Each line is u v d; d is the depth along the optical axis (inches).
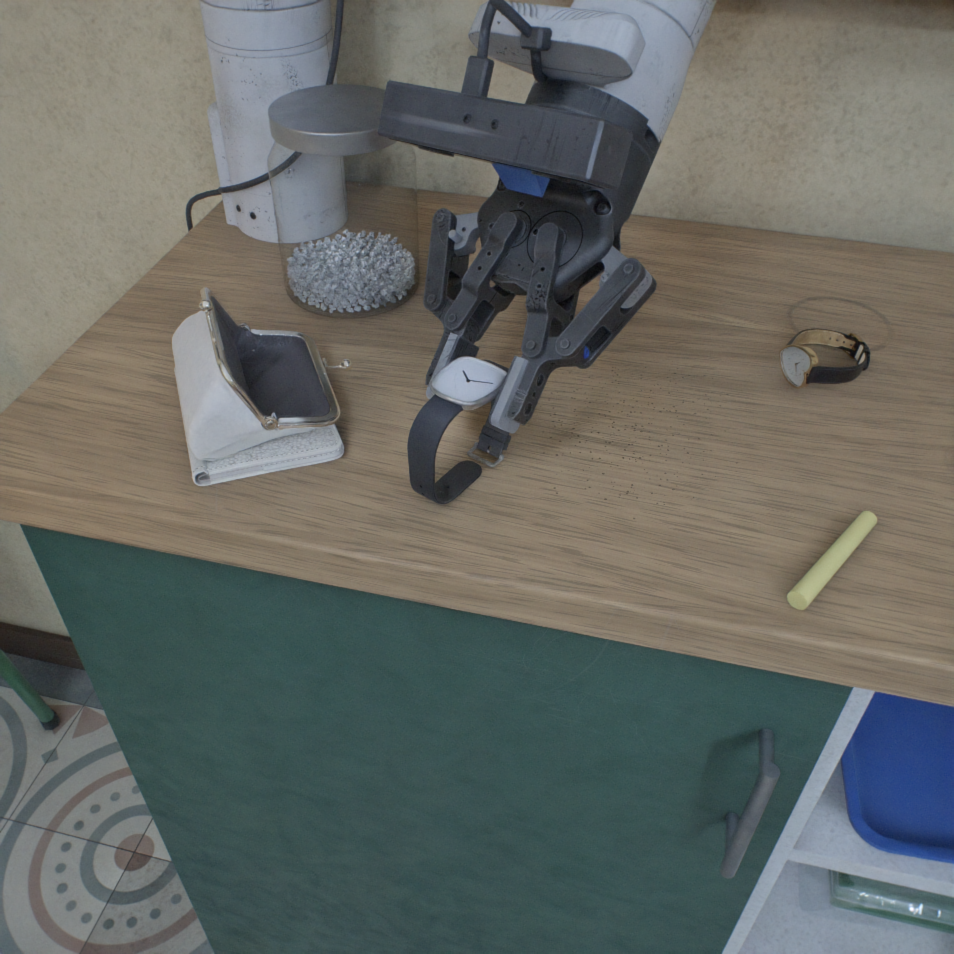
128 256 36.77
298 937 35.90
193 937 46.69
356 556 18.63
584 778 23.47
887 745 28.26
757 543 18.98
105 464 20.56
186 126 32.39
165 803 30.60
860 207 28.70
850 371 22.70
